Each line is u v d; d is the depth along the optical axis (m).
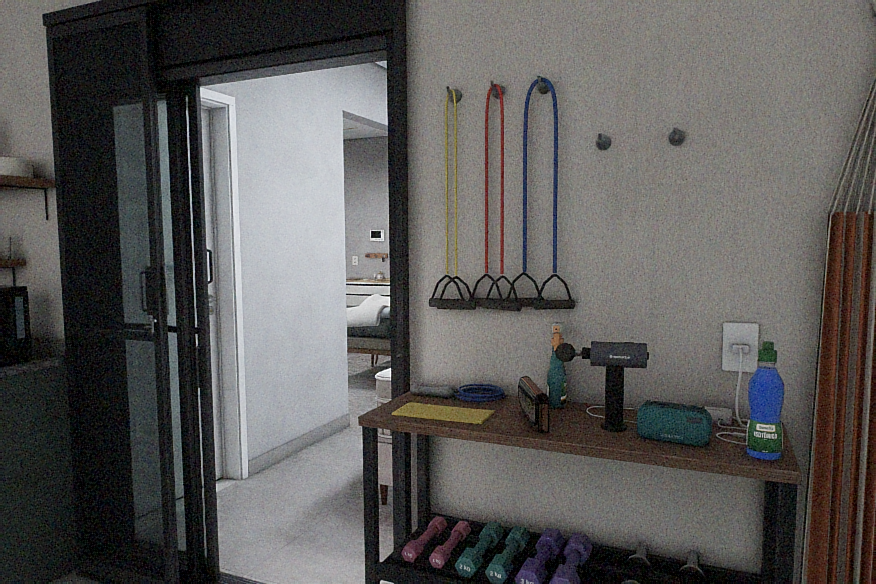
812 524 1.430
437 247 1.831
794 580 1.519
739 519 1.558
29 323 2.423
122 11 2.196
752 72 1.464
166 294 2.259
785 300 1.476
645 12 1.548
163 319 2.267
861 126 1.281
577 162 1.646
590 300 1.663
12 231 2.620
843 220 1.312
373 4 1.845
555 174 1.625
